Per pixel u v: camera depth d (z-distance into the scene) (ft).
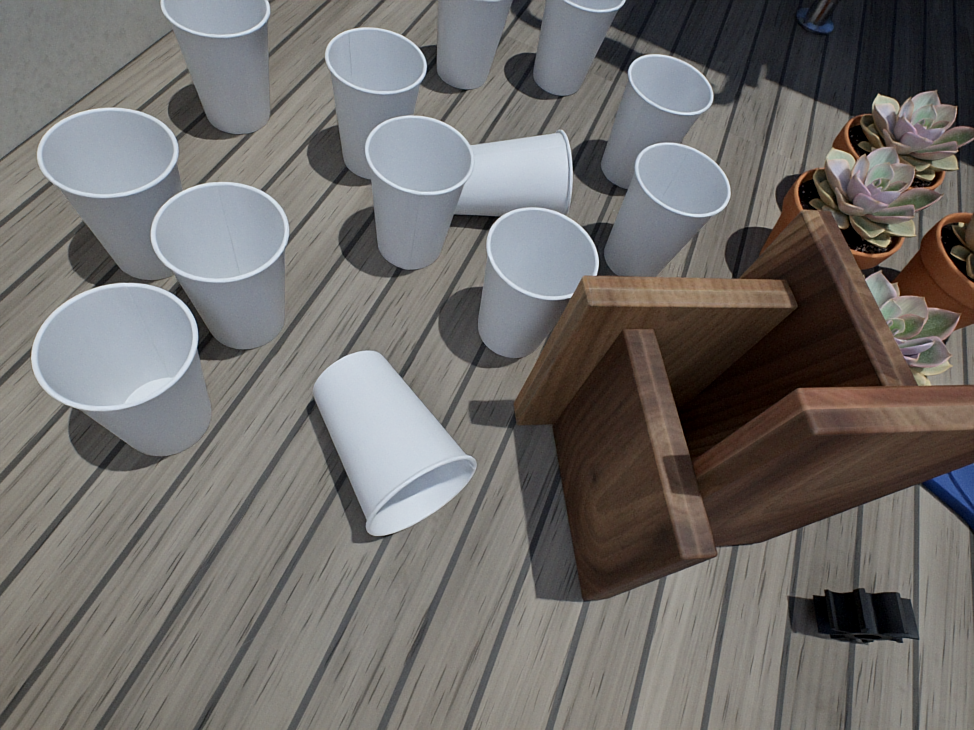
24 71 1.697
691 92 1.998
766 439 0.885
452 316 1.762
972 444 0.921
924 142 1.908
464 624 1.363
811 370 1.169
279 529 1.390
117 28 1.921
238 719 1.204
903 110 1.990
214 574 1.321
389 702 1.264
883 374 1.020
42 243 1.635
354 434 1.318
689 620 1.460
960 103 2.861
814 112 2.610
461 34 2.060
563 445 1.532
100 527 1.326
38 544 1.289
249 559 1.348
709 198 1.782
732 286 1.191
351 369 1.396
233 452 1.456
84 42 1.833
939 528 1.713
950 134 1.979
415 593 1.376
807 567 1.582
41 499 1.332
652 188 1.883
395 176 1.747
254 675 1.245
